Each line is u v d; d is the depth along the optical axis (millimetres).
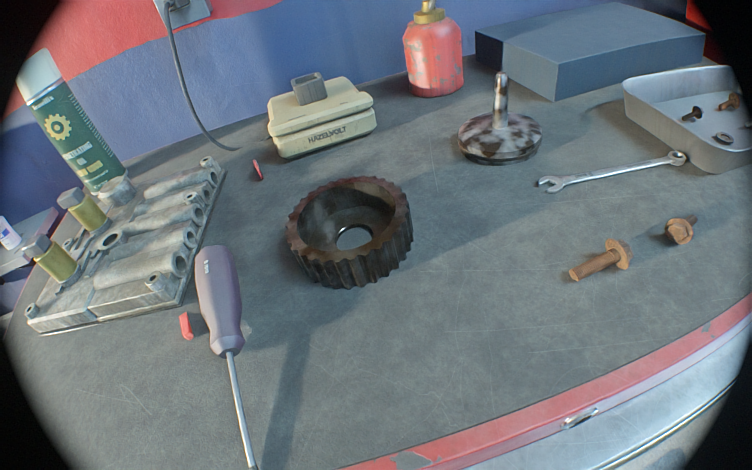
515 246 261
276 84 588
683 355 179
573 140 344
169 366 241
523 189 305
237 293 259
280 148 403
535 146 330
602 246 244
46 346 277
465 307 232
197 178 388
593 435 198
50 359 265
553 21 493
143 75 521
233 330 231
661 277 214
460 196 315
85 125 433
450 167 350
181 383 229
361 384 207
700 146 264
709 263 212
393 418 189
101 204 410
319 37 554
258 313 263
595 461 187
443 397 192
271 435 194
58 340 280
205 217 360
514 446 194
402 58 609
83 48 465
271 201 370
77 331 285
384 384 205
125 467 189
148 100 548
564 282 230
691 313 191
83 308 274
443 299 240
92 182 465
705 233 230
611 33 422
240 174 427
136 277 287
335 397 205
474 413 183
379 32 570
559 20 493
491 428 179
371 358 219
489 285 240
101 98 523
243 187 403
